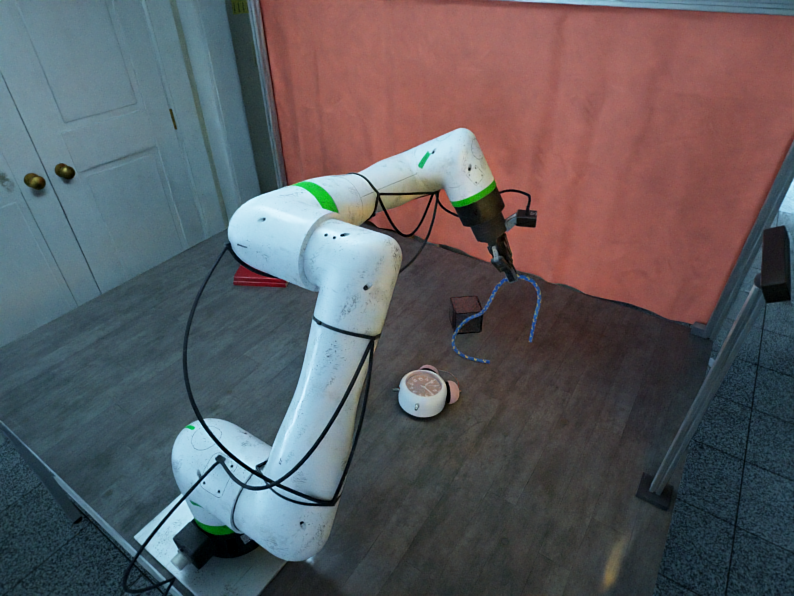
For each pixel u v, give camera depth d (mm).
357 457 1088
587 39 1209
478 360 1315
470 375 1281
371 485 1033
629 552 912
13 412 1209
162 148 2234
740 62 1067
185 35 2108
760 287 690
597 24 1181
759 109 1094
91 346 1399
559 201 1457
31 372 1320
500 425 1151
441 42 1428
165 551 921
